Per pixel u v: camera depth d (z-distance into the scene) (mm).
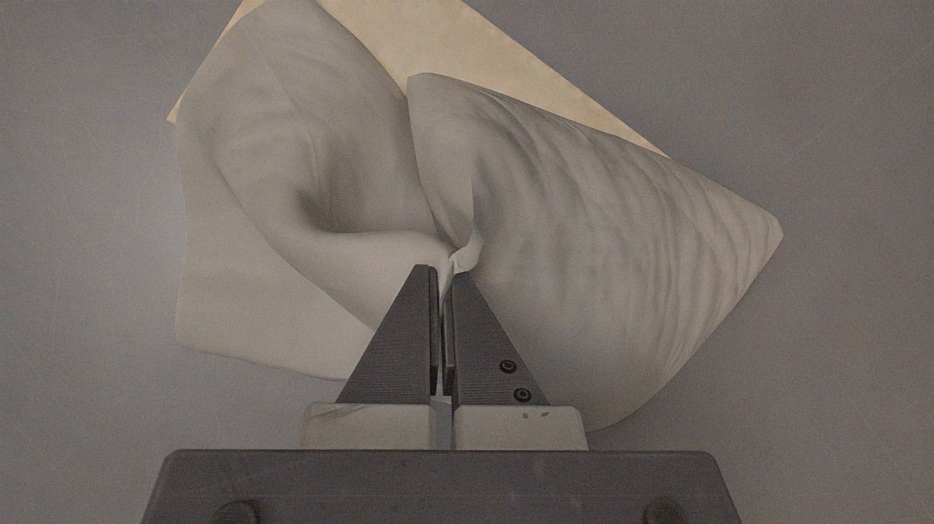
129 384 257
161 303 256
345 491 84
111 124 251
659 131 264
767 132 267
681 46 263
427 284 141
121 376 256
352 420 107
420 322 131
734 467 273
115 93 251
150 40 250
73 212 252
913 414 277
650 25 261
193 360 258
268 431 261
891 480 278
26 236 251
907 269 273
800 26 265
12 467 256
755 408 272
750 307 270
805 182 269
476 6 257
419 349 125
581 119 238
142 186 253
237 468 85
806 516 276
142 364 257
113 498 259
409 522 82
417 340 127
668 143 264
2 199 250
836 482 276
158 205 254
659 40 262
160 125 252
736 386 271
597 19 260
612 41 261
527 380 121
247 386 259
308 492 84
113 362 256
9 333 253
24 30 248
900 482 278
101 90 250
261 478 85
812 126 268
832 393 274
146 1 250
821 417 274
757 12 264
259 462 86
